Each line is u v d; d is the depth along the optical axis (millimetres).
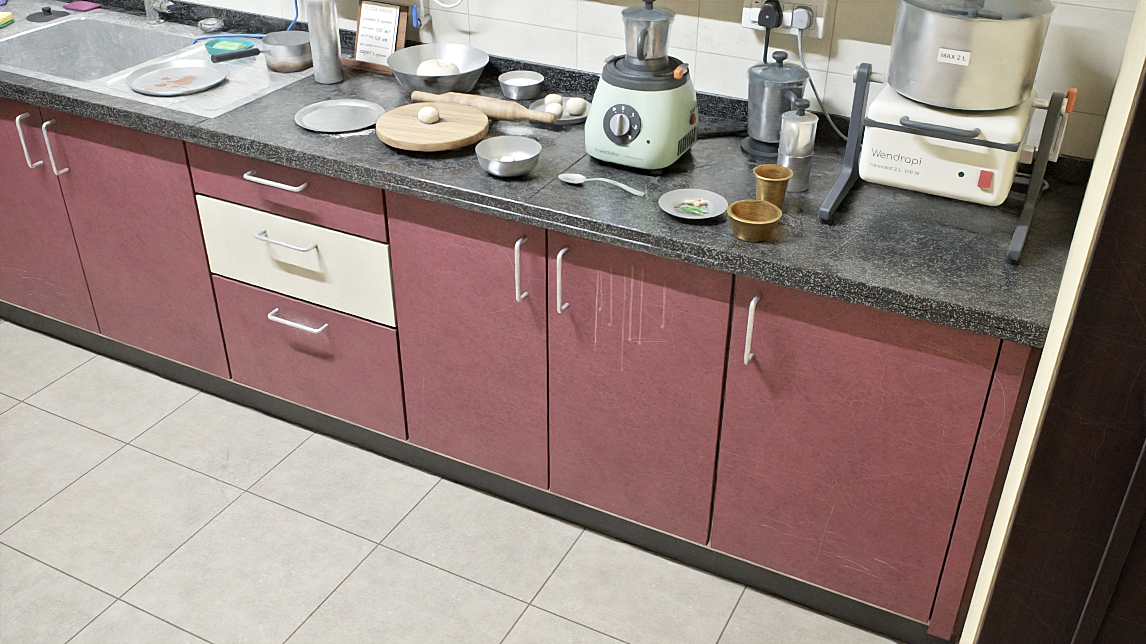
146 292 2789
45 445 2761
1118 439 767
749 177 2140
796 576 2209
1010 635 894
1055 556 837
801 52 2218
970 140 1807
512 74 2559
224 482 2643
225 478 2656
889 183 1912
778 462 2089
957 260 1849
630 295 2063
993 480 1886
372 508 2566
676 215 1953
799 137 2019
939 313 1742
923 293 1751
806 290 1835
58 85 2566
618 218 1978
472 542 2470
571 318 2160
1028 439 962
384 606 2301
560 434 2331
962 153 1824
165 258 2683
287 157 2262
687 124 2163
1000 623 893
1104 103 2047
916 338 1824
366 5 2676
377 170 2161
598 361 2181
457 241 2203
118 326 2924
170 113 2415
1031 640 886
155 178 2554
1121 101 1000
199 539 2471
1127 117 680
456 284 2262
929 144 1843
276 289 2542
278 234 2446
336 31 2539
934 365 1833
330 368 2588
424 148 2184
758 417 2060
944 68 1768
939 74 1777
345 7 2775
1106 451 776
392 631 2242
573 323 2164
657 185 2104
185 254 2639
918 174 1877
